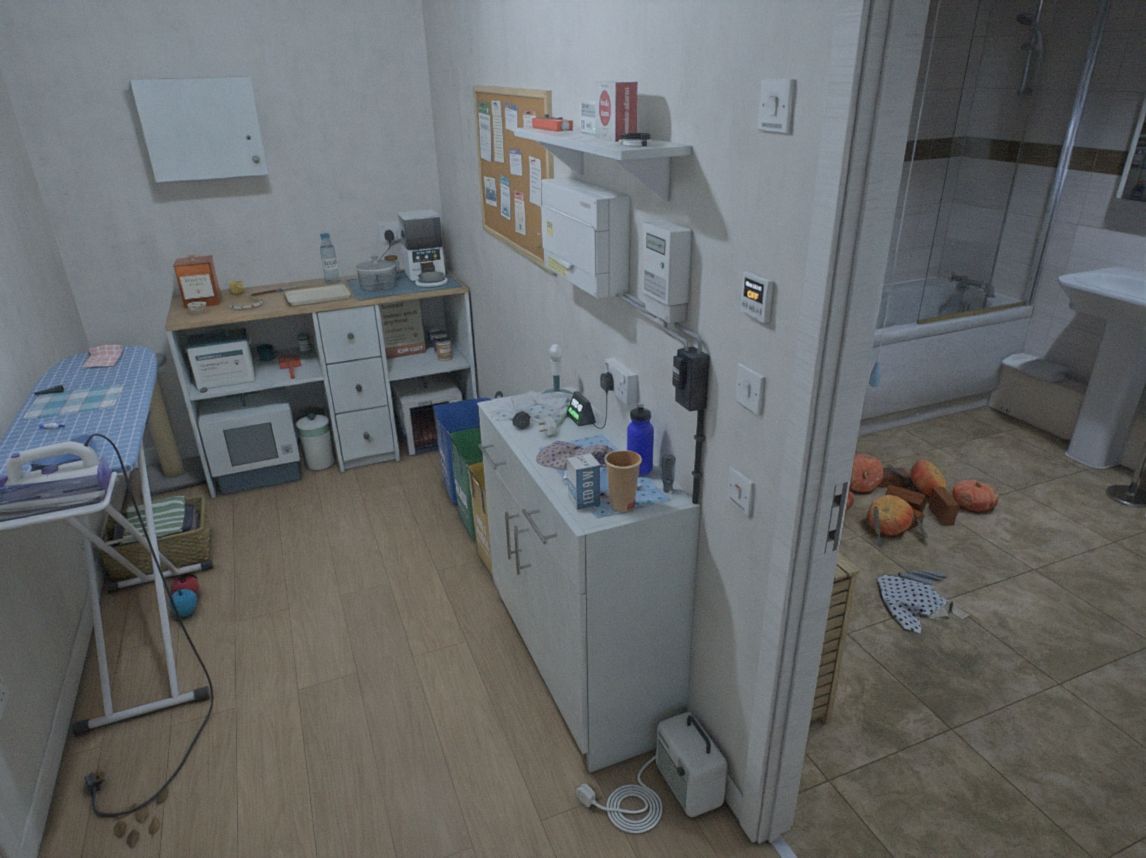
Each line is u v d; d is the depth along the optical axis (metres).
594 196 1.929
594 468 1.843
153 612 2.829
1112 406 3.498
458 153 3.401
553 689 2.270
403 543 3.197
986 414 4.188
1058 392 3.879
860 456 3.436
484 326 3.549
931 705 2.339
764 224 1.439
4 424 2.339
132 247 3.461
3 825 1.800
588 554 1.812
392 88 3.602
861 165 1.208
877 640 2.603
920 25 1.145
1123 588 2.821
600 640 1.946
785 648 1.650
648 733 2.175
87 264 3.421
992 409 4.244
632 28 1.761
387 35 3.504
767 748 1.792
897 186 1.261
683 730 2.058
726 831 1.976
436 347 3.945
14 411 2.443
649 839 1.961
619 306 2.115
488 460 2.310
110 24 3.107
